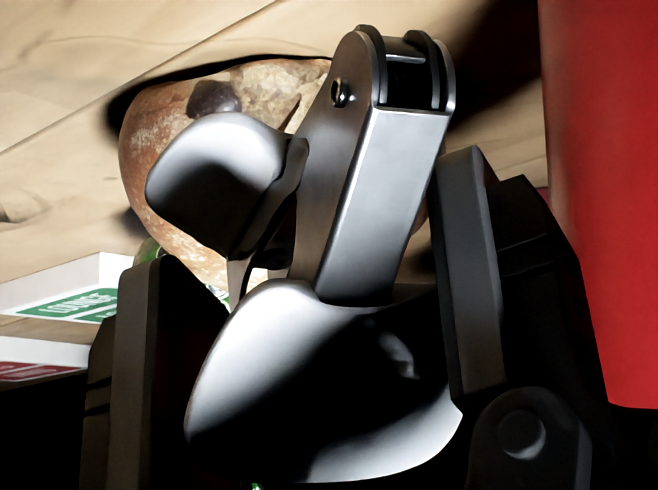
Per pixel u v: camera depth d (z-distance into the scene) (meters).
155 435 0.161
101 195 0.524
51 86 0.396
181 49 0.369
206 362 0.155
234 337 0.154
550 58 0.298
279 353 0.159
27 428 10.771
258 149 0.172
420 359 0.166
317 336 0.159
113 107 0.417
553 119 0.295
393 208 0.153
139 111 0.386
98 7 0.338
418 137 0.148
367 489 13.915
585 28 0.288
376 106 0.145
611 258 0.275
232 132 0.171
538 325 0.148
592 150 0.282
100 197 0.527
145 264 0.178
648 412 0.136
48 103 0.412
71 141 0.452
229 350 0.155
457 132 0.451
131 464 0.159
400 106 0.151
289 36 0.361
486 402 0.144
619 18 0.283
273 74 0.368
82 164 0.480
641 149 0.276
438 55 0.150
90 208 0.544
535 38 0.366
